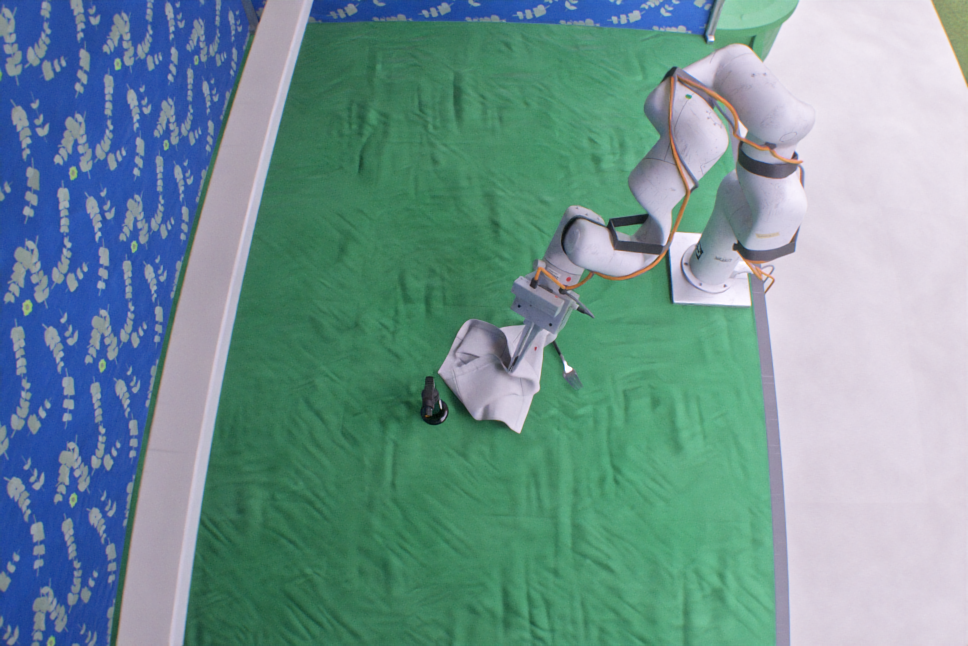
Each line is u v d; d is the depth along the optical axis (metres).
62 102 1.023
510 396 1.353
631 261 1.146
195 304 0.435
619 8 1.732
